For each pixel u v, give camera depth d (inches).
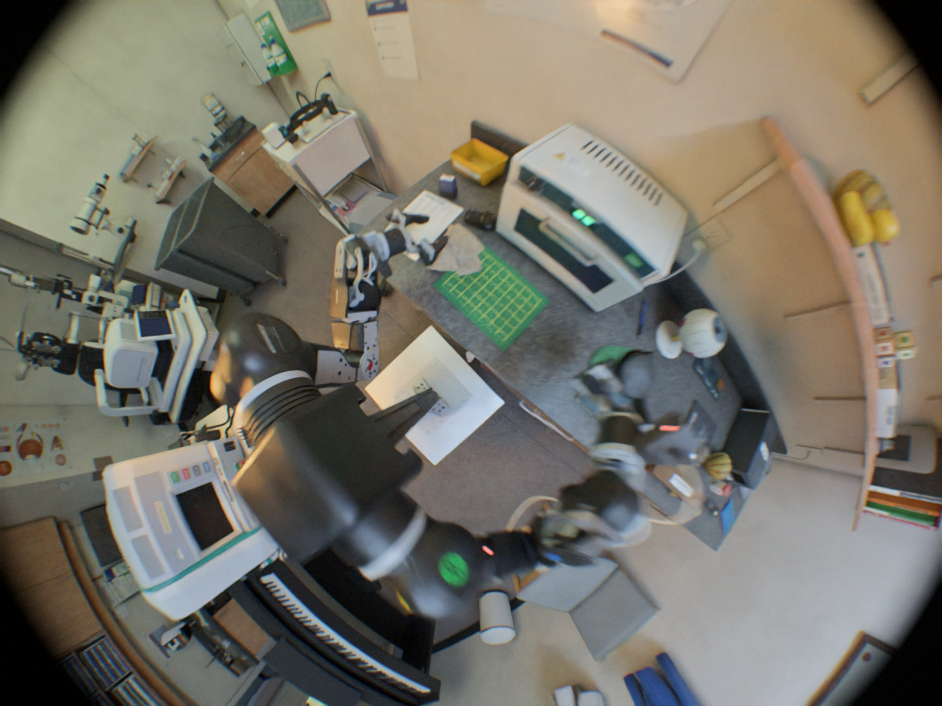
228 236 32.79
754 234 8.89
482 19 8.06
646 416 9.83
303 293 55.81
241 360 5.64
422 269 21.19
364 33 11.73
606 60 7.39
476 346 20.17
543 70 10.83
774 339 11.63
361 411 9.15
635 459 6.59
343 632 17.68
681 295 19.83
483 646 30.29
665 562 23.30
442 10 7.90
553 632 25.38
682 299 20.07
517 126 18.15
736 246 11.02
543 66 10.46
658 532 30.37
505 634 28.12
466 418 33.83
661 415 19.27
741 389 18.75
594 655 14.26
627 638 14.72
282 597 17.10
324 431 6.02
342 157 32.17
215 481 16.79
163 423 30.72
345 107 28.62
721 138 6.41
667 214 11.95
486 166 23.36
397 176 44.90
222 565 10.22
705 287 16.76
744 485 13.76
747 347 15.52
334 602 39.66
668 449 5.44
